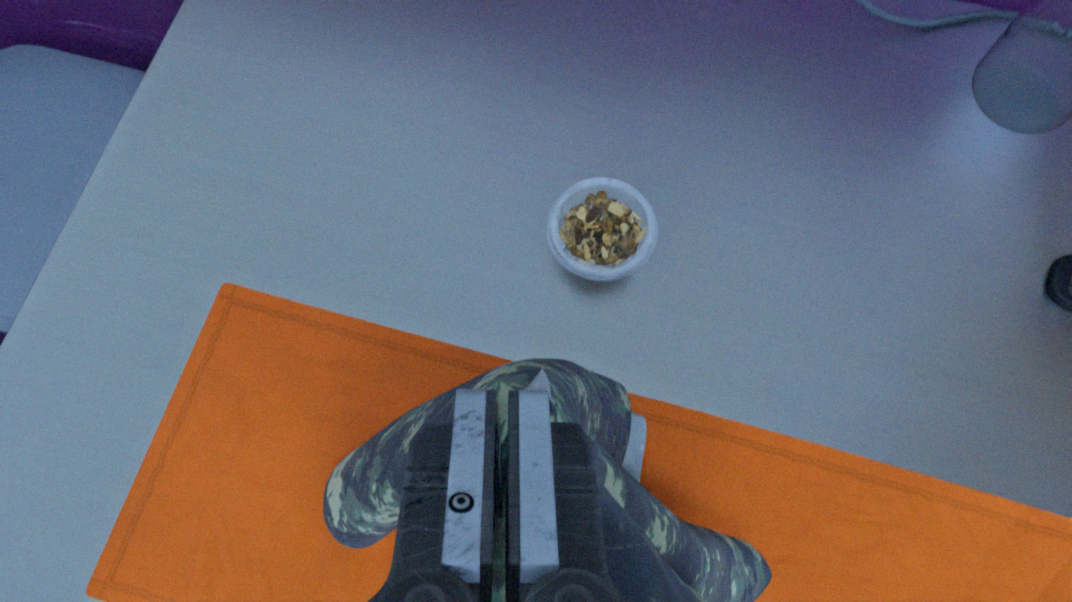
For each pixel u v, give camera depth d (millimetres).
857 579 440
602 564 107
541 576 104
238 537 458
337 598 445
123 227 528
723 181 527
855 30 564
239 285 511
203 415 482
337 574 449
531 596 97
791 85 550
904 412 472
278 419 480
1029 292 495
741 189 524
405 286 508
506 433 126
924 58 555
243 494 466
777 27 567
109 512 465
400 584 98
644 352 489
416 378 486
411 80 560
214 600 446
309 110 554
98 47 1068
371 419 479
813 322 492
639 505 203
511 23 574
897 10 569
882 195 520
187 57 572
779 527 451
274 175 538
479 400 128
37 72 973
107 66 979
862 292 498
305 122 551
